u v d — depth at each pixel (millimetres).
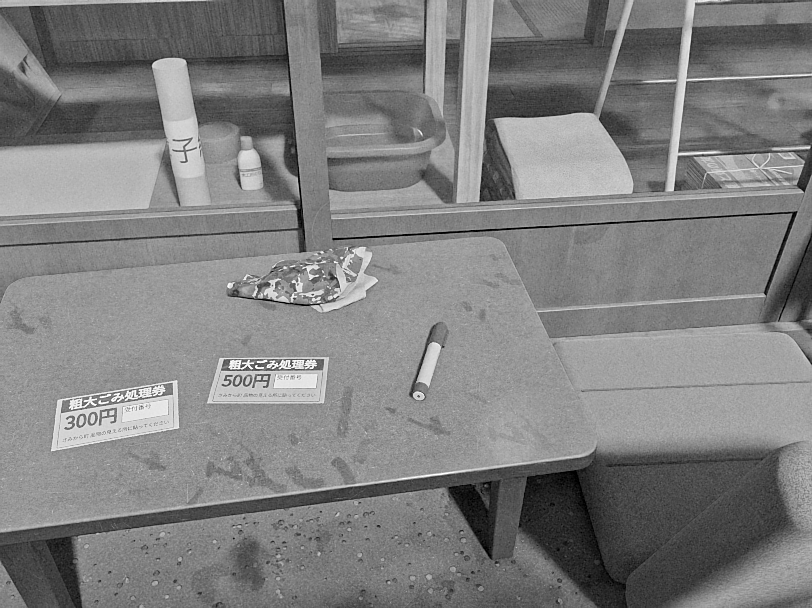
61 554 1130
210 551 1135
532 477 1245
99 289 1106
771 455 637
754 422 1226
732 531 693
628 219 1354
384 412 917
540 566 1117
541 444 878
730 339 1386
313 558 1126
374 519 1180
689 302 1491
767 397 1271
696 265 1447
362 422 904
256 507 827
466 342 1017
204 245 1344
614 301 1480
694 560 778
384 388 949
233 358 990
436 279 1128
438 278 1130
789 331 1537
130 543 1145
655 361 1339
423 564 1118
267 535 1157
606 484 1132
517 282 1123
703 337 1393
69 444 875
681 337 1394
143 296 1093
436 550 1138
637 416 1236
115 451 868
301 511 1192
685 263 1441
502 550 1111
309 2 1068
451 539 1153
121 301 1084
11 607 1064
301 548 1140
